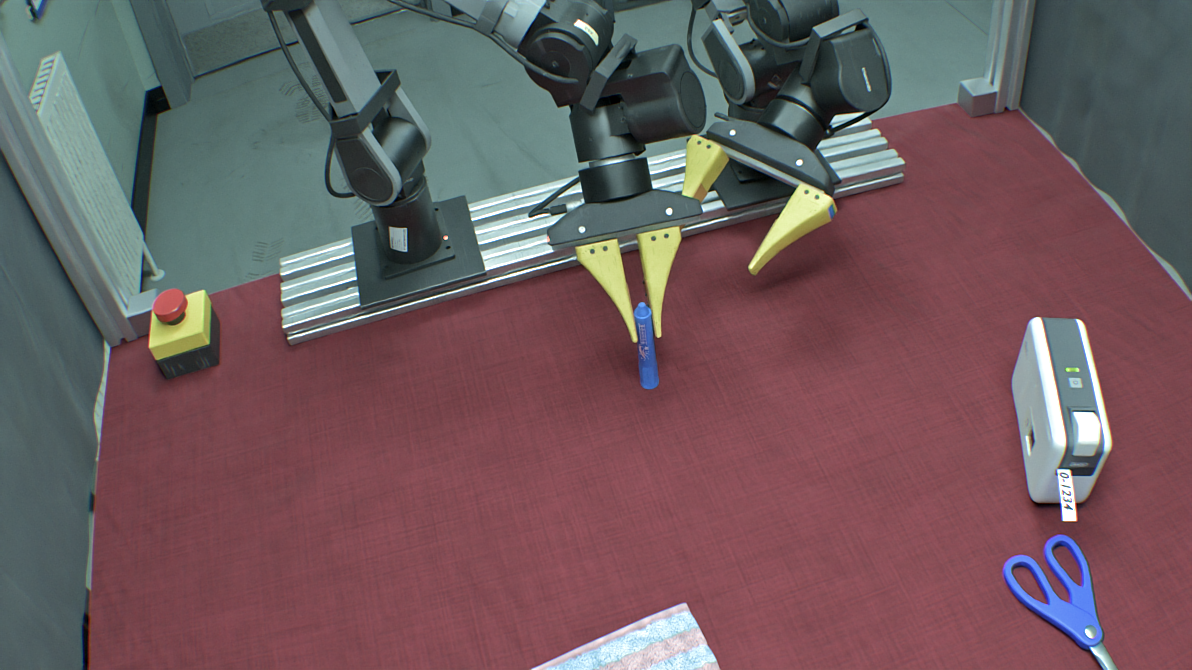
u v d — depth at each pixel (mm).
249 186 2694
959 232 1044
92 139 2037
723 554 808
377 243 1056
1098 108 1024
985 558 774
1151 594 725
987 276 995
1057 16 1051
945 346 936
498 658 760
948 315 963
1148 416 849
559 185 1109
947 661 717
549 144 2661
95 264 966
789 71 994
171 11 2994
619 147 827
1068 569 755
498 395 948
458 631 780
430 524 854
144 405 983
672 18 3085
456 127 2767
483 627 781
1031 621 729
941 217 1063
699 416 908
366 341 1014
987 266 1005
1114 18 938
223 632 790
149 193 2746
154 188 2760
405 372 979
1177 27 841
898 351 937
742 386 927
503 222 1074
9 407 767
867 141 1118
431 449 910
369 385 972
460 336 1006
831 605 764
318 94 2996
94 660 773
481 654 764
